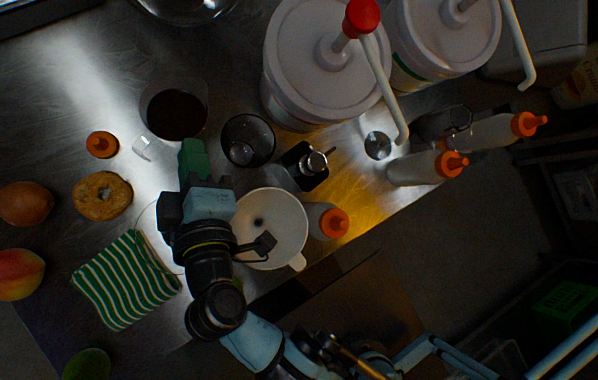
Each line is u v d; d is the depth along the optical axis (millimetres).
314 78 504
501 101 1433
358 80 525
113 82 595
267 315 1557
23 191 497
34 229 557
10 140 550
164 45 620
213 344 1499
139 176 605
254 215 485
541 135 1856
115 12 597
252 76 666
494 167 1972
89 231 580
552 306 1810
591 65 1616
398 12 566
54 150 567
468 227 1911
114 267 570
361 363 318
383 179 748
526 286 2029
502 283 1976
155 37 616
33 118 559
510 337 1734
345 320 856
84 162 580
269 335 314
